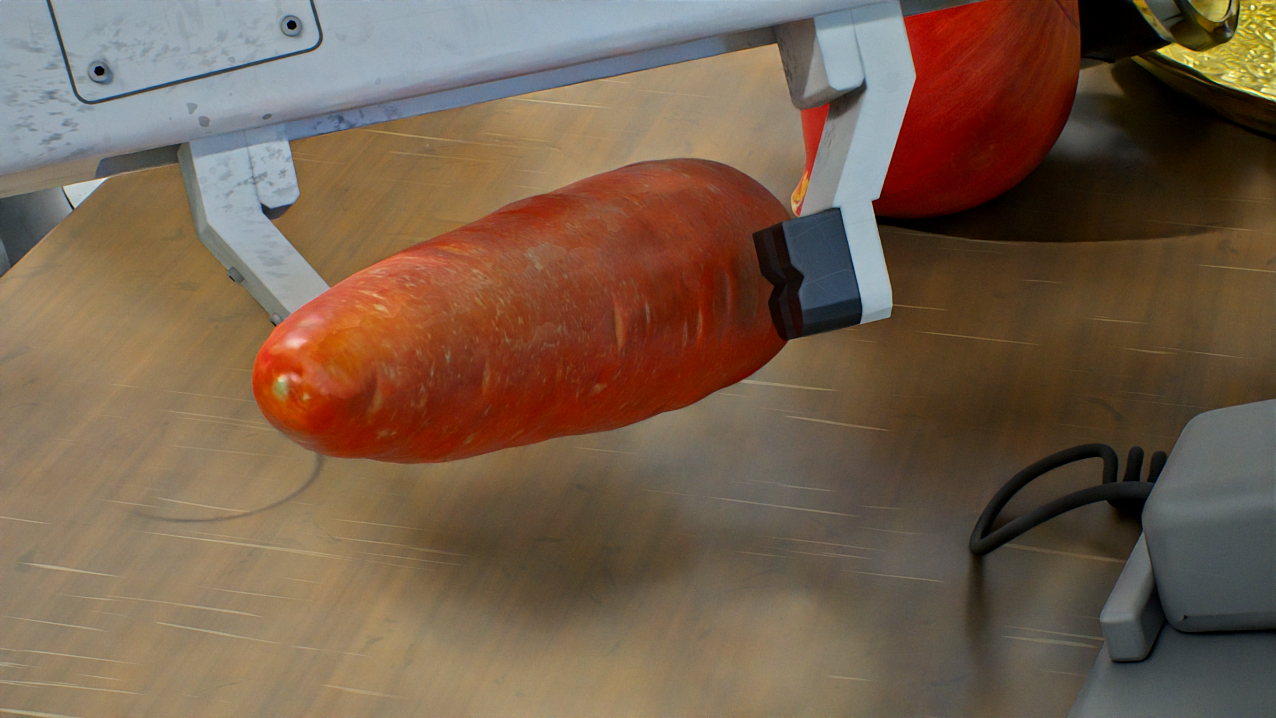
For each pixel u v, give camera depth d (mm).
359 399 360
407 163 824
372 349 362
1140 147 834
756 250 456
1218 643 556
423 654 599
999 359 717
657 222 438
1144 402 697
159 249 773
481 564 631
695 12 429
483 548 637
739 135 842
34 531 643
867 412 692
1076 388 703
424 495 657
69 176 425
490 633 606
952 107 746
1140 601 557
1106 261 767
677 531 643
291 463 670
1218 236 780
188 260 767
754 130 846
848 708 582
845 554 634
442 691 587
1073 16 765
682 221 443
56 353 719
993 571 628
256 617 612
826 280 440
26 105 406
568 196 428
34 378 708
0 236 1124
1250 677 541
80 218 790
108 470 668
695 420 689
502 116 855
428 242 396
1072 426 686
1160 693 544
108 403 696
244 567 630
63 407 695
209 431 684
